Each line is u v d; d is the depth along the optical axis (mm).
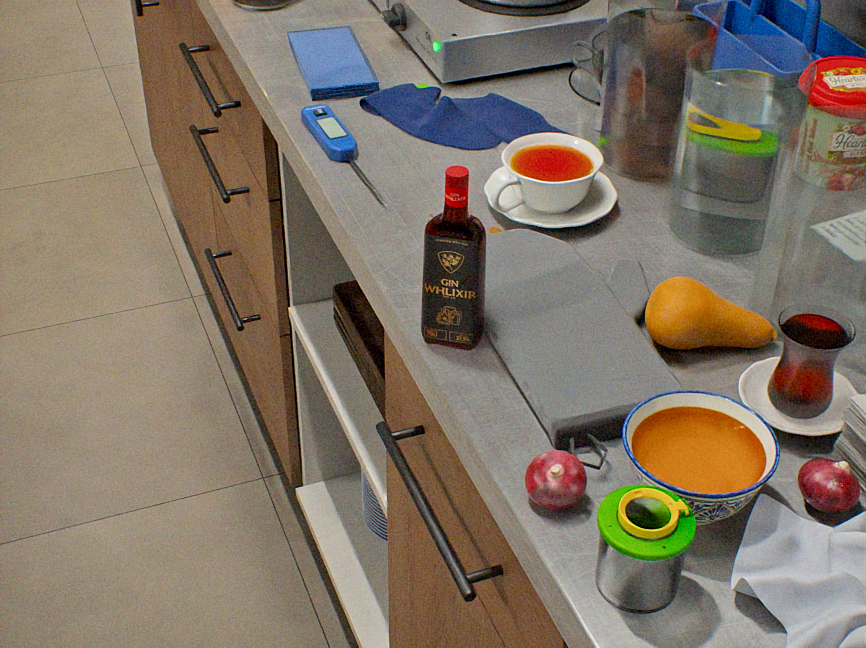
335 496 2074
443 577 1298
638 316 1155
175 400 2438
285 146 1477
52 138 3250
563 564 932
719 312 1105
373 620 1870
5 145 3217
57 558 2111
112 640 1978
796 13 1523
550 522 966
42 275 2763
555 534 956
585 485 966
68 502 2215
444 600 1314
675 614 896
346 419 1660
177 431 2367
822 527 959
